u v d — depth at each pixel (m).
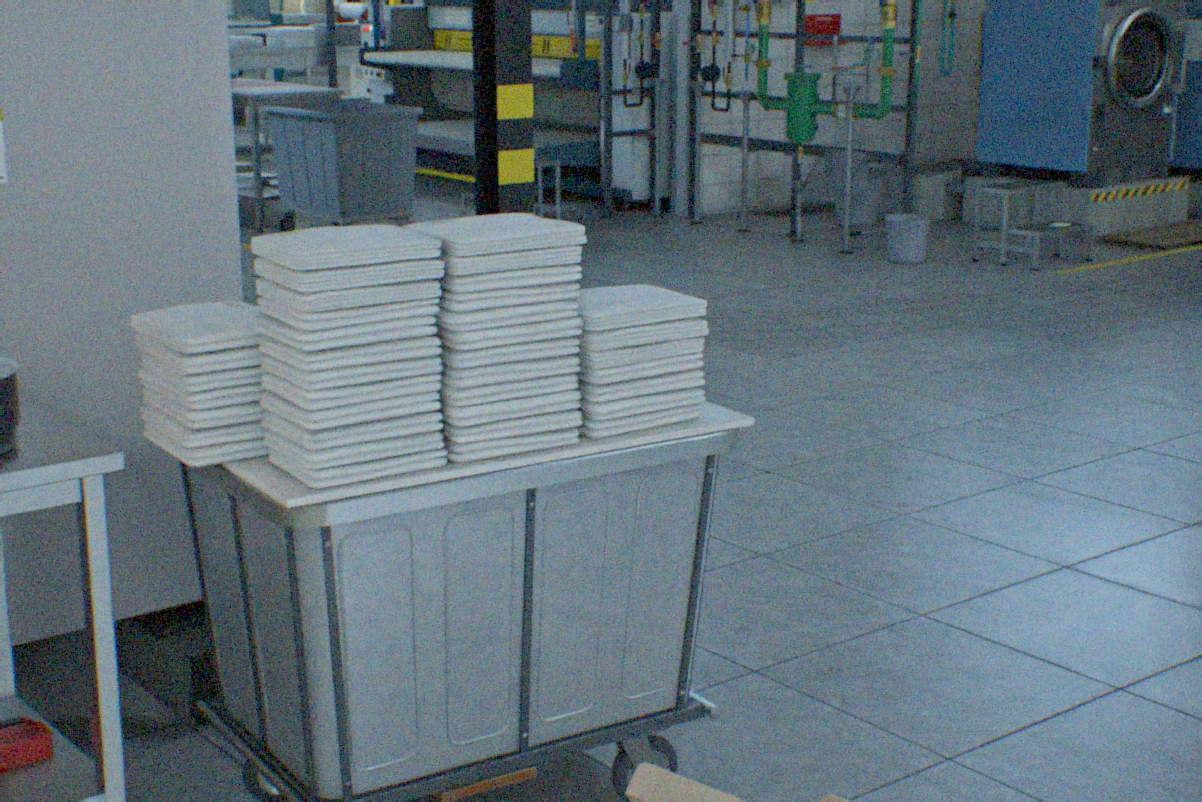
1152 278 9.309
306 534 2.949
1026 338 7.884
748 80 11.689
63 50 3.688
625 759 3.515
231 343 3.027
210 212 3.961
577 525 3.237
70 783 3.203
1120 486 5.693
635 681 3.421
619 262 9.906
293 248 2.849
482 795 3.615
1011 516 5.392
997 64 10.910
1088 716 3.985
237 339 3.046
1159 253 10.073
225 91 3.929
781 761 3.761
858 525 5.311
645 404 3.248
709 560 5.007
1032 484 5.716
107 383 3.885
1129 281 9.230
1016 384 7.043
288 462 3.000
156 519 4.021
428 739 3.189
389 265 2.901
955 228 11.056
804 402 6.776
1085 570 4.922
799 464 5.949
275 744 3.273
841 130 12.323
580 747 3.373
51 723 3.975
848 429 6.387
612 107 11.720
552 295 3.097
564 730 3.358
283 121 10.603
